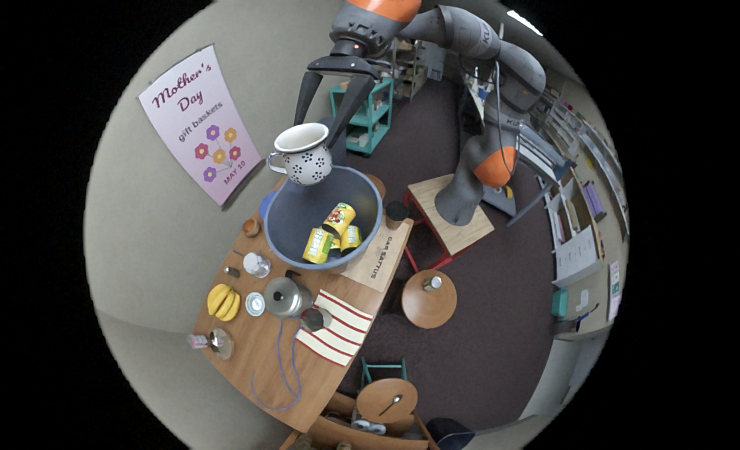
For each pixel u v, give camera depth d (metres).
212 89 0.421
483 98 1.262
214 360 0.426
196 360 0.546
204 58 0.228
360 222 0.615
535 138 0.594
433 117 2.525
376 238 0.663
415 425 0.693
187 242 0.704
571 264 0.782
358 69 0.157
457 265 1.331
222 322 0.517
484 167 0.453
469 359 0.943
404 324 1.154
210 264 0.931
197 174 0.620
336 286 0.591
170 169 0.455
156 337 0.357
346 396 0.809
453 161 1.926
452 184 0.680
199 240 0.797
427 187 0.883
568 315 0.645
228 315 0.504
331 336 0.510
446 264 1.343
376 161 1.923
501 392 0.663
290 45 0.623
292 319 0.539
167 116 0.274
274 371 0.442
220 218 0.927
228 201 0.913
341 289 0.585
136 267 0.323
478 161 0.469
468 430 0.385
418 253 1.404
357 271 0.609
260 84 0.695
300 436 0.381
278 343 0.496
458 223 0.753
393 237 0.661
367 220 0.550
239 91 0.602
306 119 1.294
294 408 0.367
